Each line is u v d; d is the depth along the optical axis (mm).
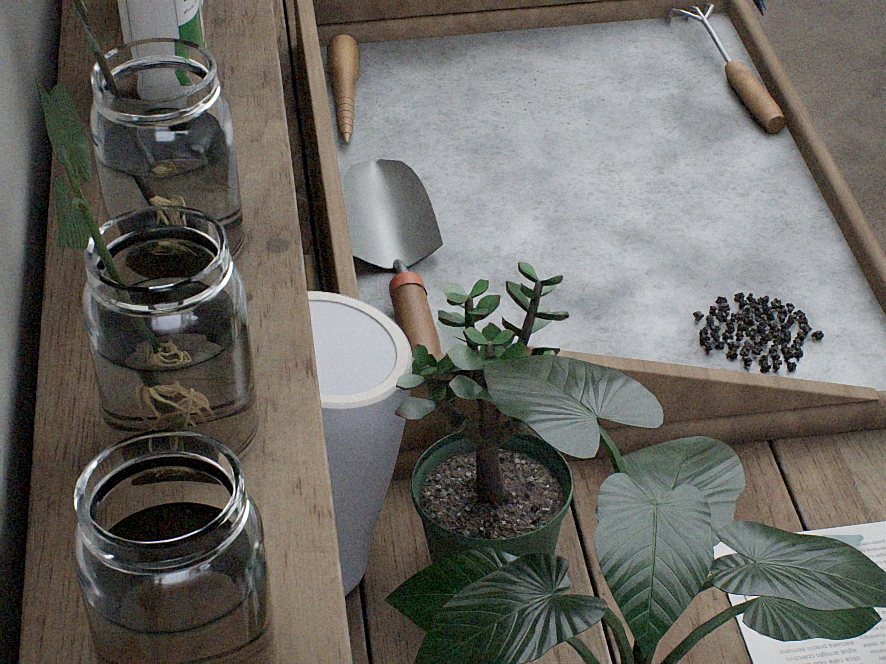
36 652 687
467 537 1045
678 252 1396
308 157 1519
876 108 3173
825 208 1438
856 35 3372
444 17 1652
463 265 1389
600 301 1350
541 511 1076
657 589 693
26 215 943
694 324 1327
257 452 772
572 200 1454
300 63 1606
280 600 705
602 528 708
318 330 1043
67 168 684
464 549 1058
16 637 776
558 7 1662
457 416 1036
